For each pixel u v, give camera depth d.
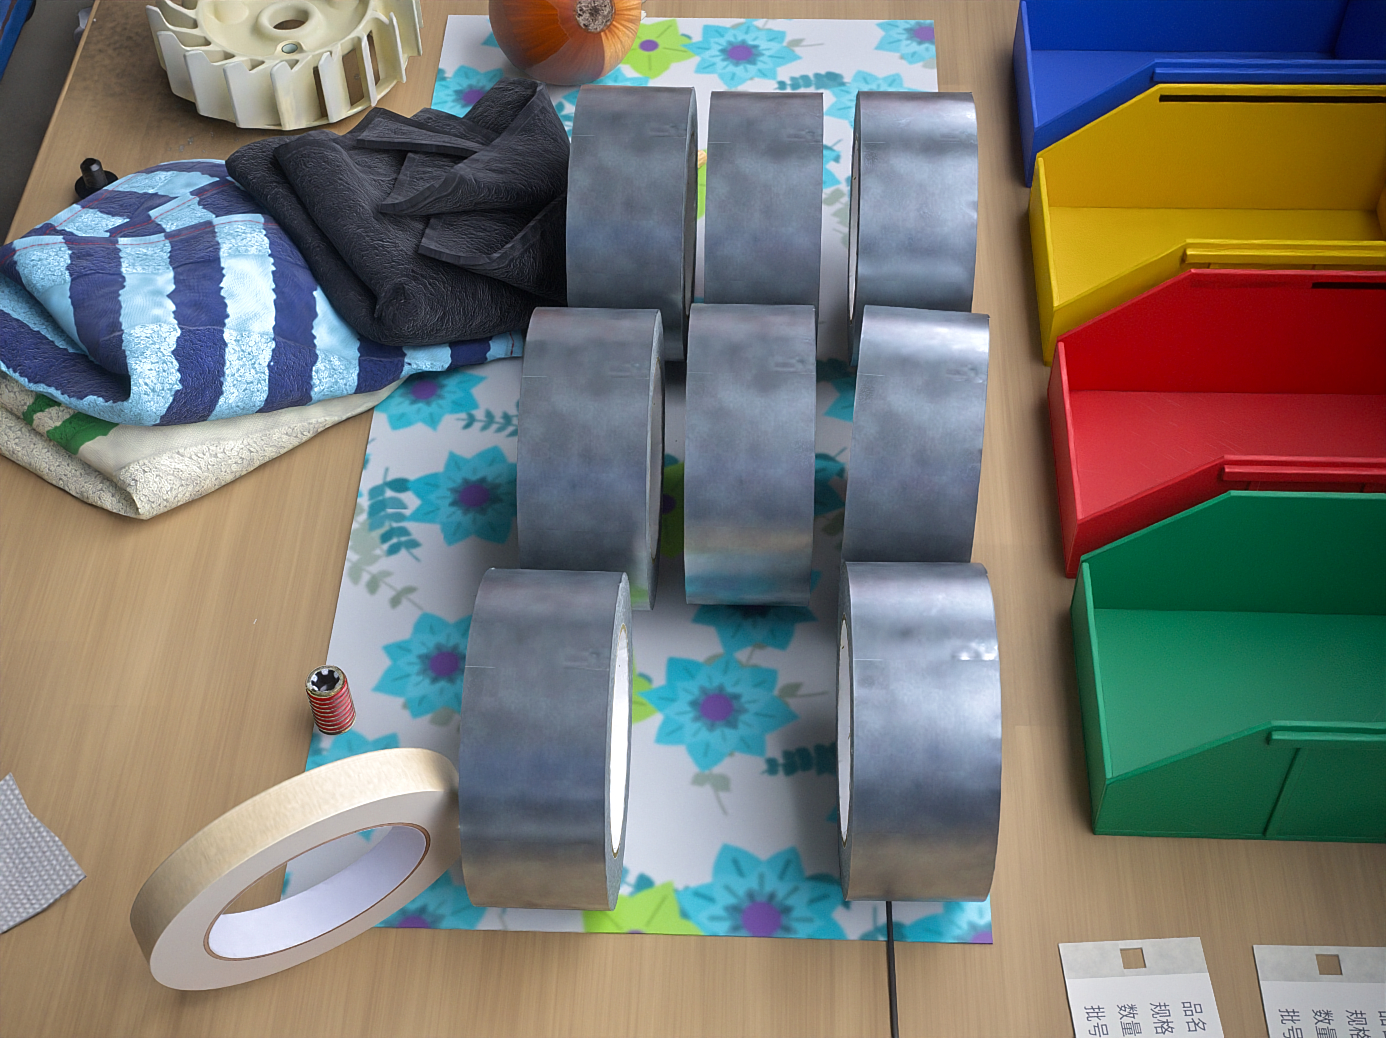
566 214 0.877
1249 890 0.718
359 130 0.946
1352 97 0.891
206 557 0.823
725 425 0.717
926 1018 0.688
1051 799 0.743
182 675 0.785
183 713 0.773
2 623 0.803
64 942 0.712
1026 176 0.961
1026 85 0.967
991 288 0.918
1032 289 0.917
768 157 0.802
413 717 0.769
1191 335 0.842
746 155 0.803
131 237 0.861
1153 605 0.791
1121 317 0.835
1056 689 0.775
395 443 0.860
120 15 1.059
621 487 0.717
